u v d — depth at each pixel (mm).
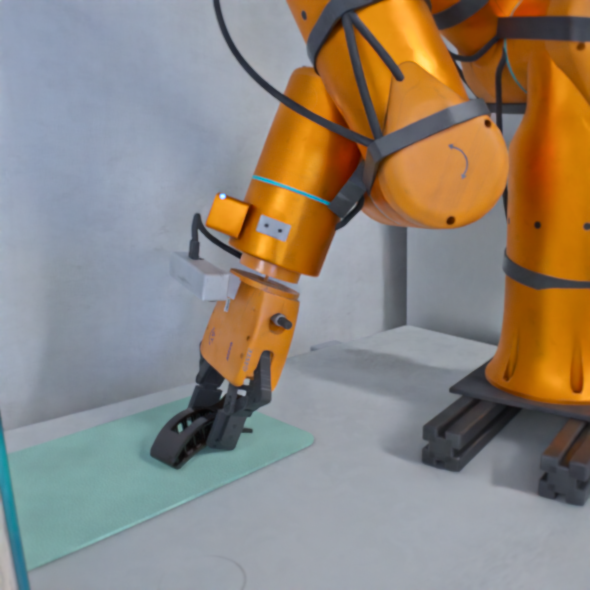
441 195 455
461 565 432
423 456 586
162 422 696
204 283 539
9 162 746
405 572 428
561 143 575
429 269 1107
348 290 1136
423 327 1136
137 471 582
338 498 532
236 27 921
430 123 445
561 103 566
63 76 773
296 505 523
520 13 601
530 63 589
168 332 915
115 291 855
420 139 445
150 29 837
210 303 955
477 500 518
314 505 522
